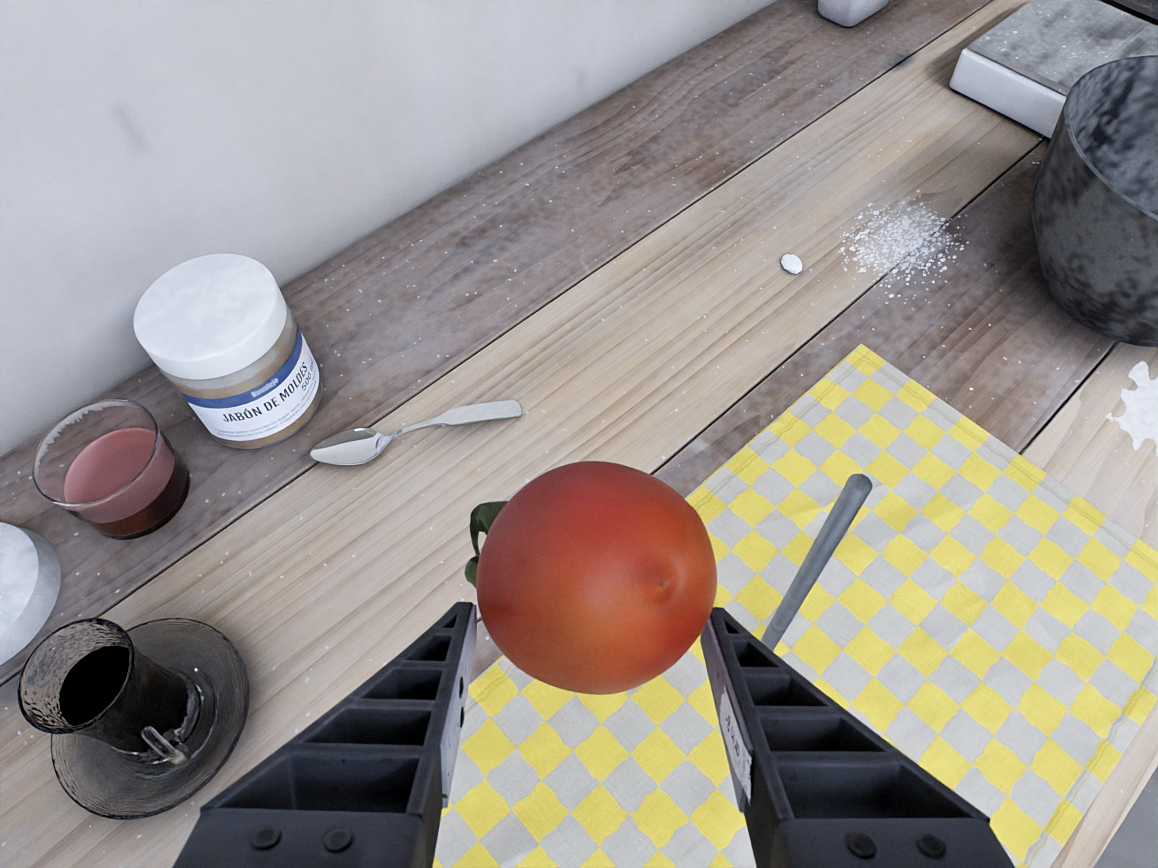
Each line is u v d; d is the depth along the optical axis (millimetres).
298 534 542
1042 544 529
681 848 433
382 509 552
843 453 570
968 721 466
